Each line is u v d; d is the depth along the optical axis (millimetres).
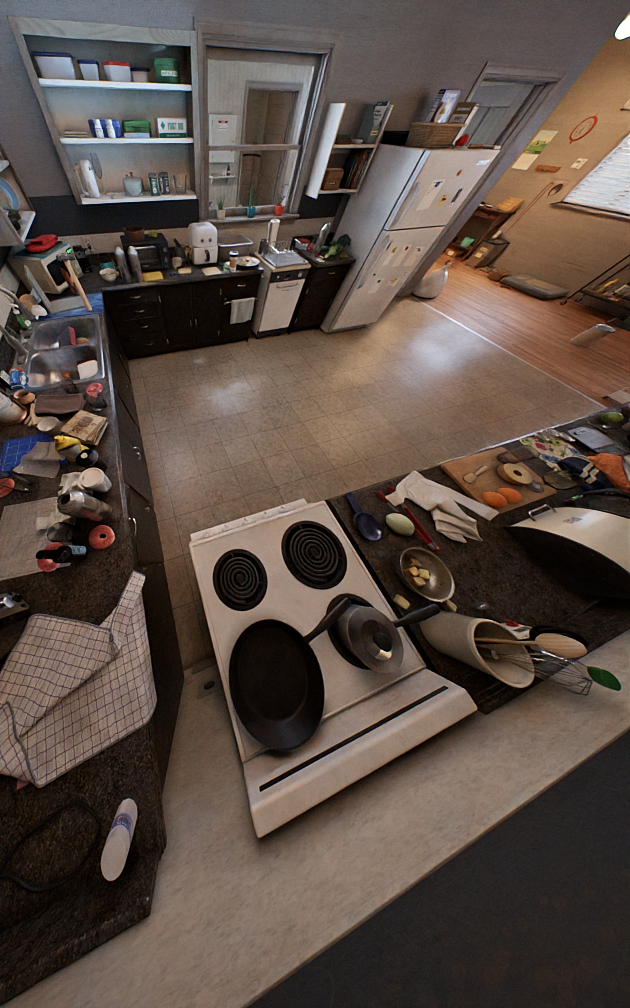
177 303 2284
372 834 408
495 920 296
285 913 355
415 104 1946
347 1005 275
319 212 2433
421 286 3698
